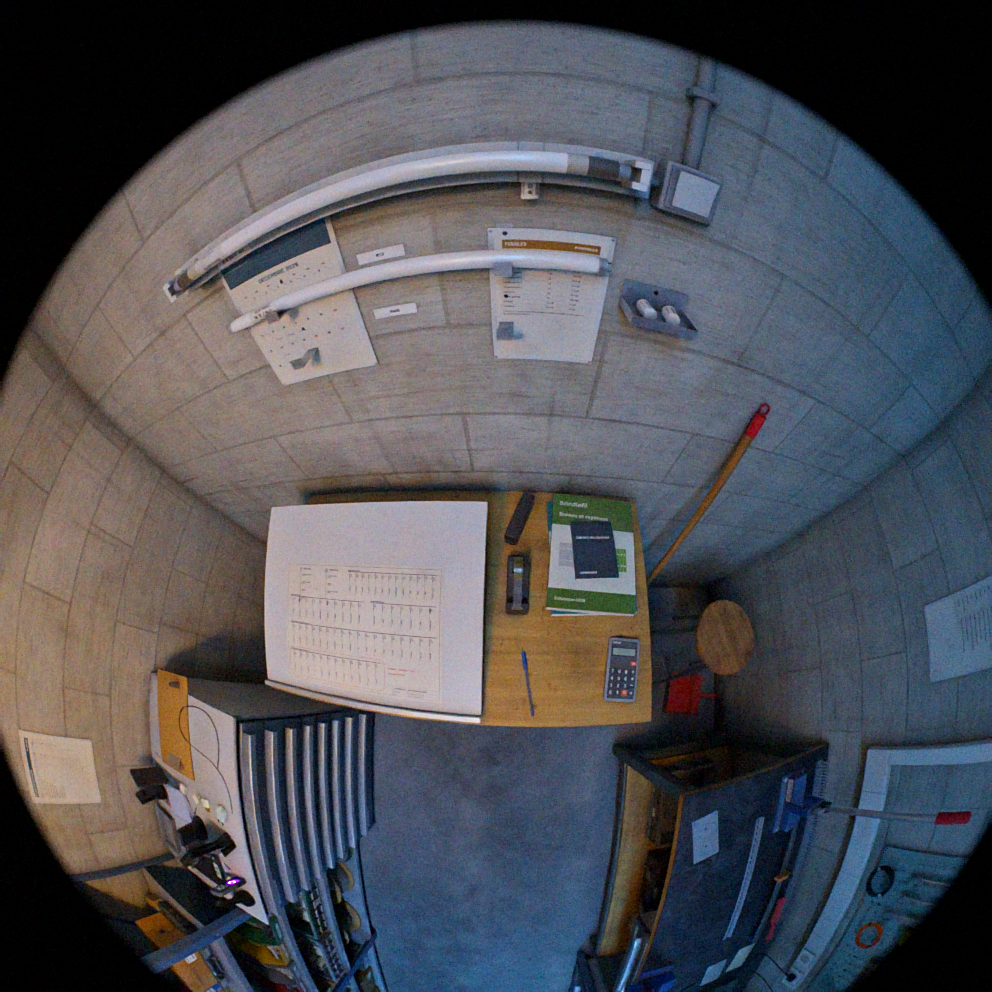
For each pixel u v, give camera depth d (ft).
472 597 2.095
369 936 2.626
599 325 1.230
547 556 2.540
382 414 1.859
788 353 1.040
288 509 2.157
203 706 1.702
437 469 2.482
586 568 2.314
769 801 1.862
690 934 1.294
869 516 1.834
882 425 1.103
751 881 1.480
